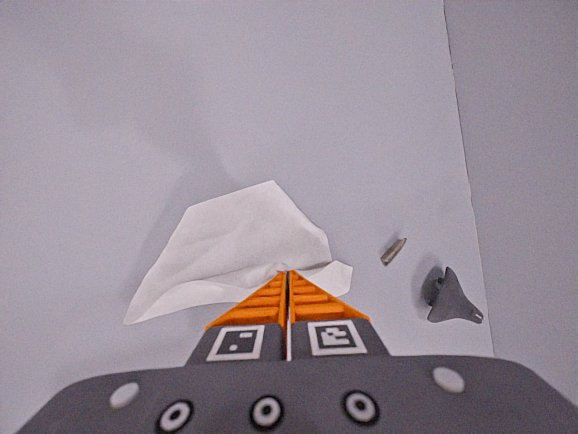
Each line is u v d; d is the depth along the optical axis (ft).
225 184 0.986
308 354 0.235
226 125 0.964
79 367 0.818
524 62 1.328
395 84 1.385
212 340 0.272
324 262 1.269
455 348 2.044
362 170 1.334
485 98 1.546
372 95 1.311
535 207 1.586
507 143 1.556
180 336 0.964
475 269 2.066
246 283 0.568
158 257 0.897
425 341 1.814
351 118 1.259
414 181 1.557
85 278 0.800
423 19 1.439
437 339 1.892
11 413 0.749
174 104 0.870
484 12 1.371
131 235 0.849
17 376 0.746
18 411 0.756
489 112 1.561
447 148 1.690
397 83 1.392
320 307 0.344
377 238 1.448
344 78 1.212
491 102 1.529
